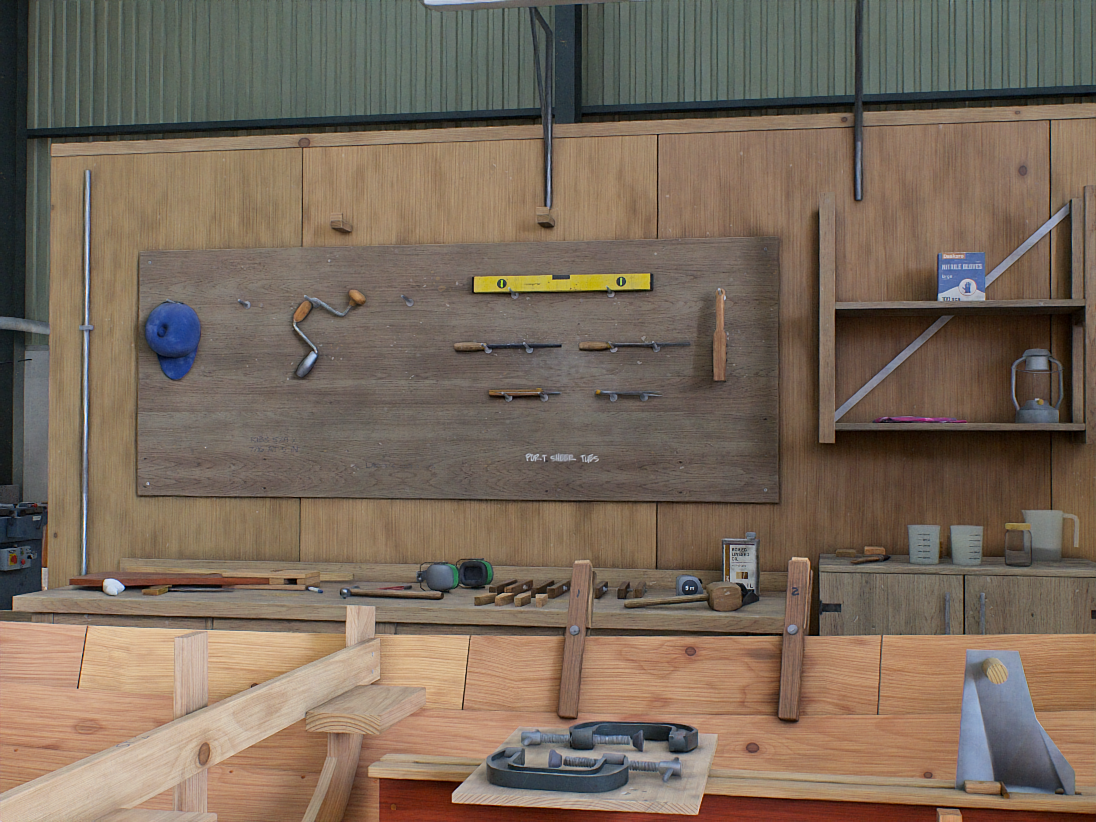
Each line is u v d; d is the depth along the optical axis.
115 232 5.132
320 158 4.990
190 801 1.929
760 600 4.356
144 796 1.711
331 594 4.478
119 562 5.104
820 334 4.367
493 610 4.105
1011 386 4.391
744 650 2.515
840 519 4.629
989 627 4.089
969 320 4.565
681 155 4.750
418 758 1.908
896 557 4.482
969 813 1.733
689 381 4.711
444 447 4.865
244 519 5.017
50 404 5.167
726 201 4.719
